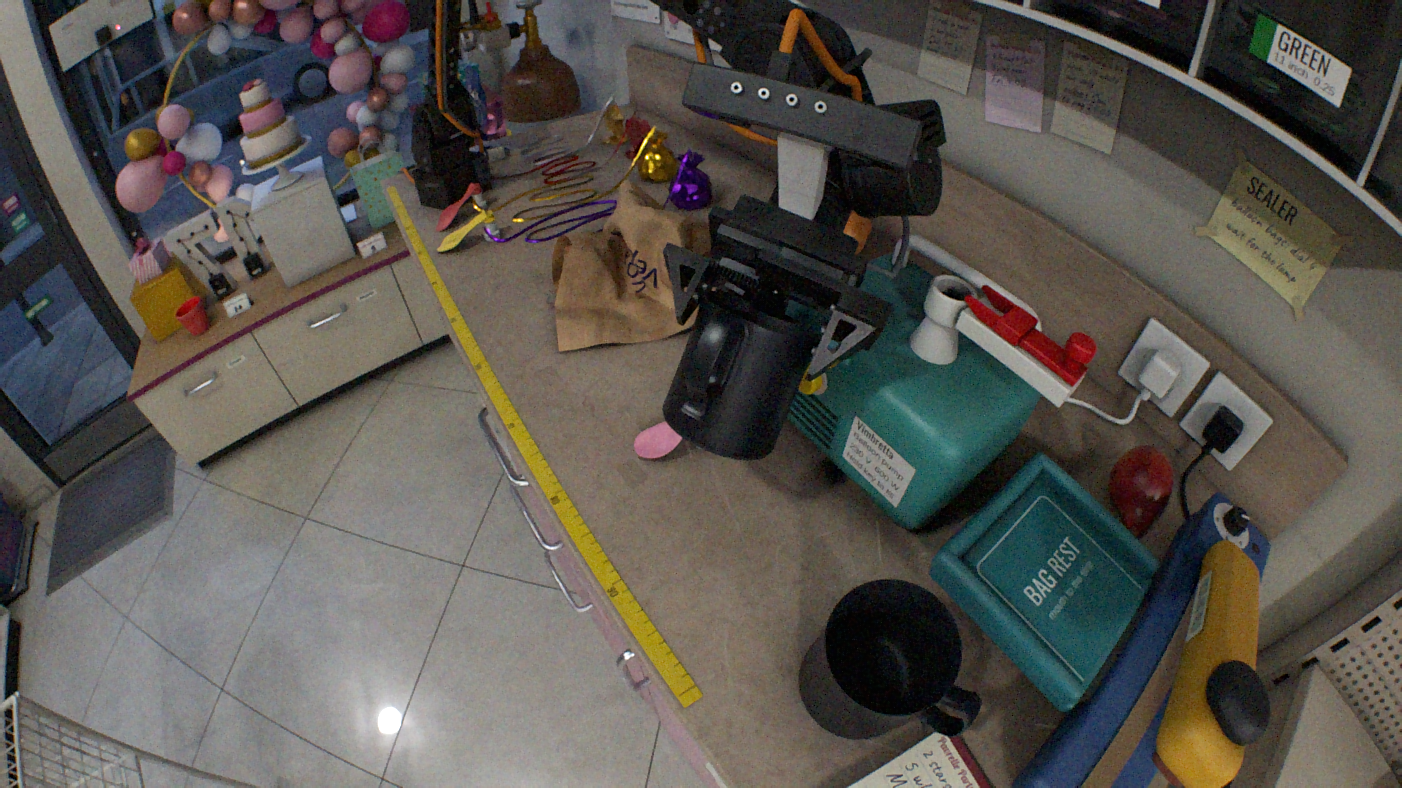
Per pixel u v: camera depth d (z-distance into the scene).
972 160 0.585
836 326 0.334
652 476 0.476
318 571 1.333
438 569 1.358
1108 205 0.459
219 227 1.388
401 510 1.480
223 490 1.507
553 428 0.514
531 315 0.629
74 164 0.985
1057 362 0.296
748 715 0.339
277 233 1.363
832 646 0.364
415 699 1.117
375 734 1.047
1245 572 0.261
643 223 0.600
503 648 1.219
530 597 1.312
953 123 0.580
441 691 1.136
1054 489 0.393
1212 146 0.327
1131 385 0.500
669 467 0.482
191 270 1.382
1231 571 0.259
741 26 0.323
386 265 1.584
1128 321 0.476
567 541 0.434
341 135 1.576
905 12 0.546
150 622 1.148
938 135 0.306
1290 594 0.365
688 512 0.451
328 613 1.250
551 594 1.319
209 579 1.279
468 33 1.026
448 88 0.671
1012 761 0.297
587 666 1.195
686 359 0.364
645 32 1.010
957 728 0.274
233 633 1.174
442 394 1.792
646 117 1.083
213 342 1.331
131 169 1.096
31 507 1.350
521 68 1.148
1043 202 0.528
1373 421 0.247
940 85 0.567
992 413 0.353
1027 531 0.372
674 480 0.473
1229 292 0.370
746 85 0.254
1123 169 0.424
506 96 1.186
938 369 0.378
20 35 0.575
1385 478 0.239
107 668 1.008
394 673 1.157
